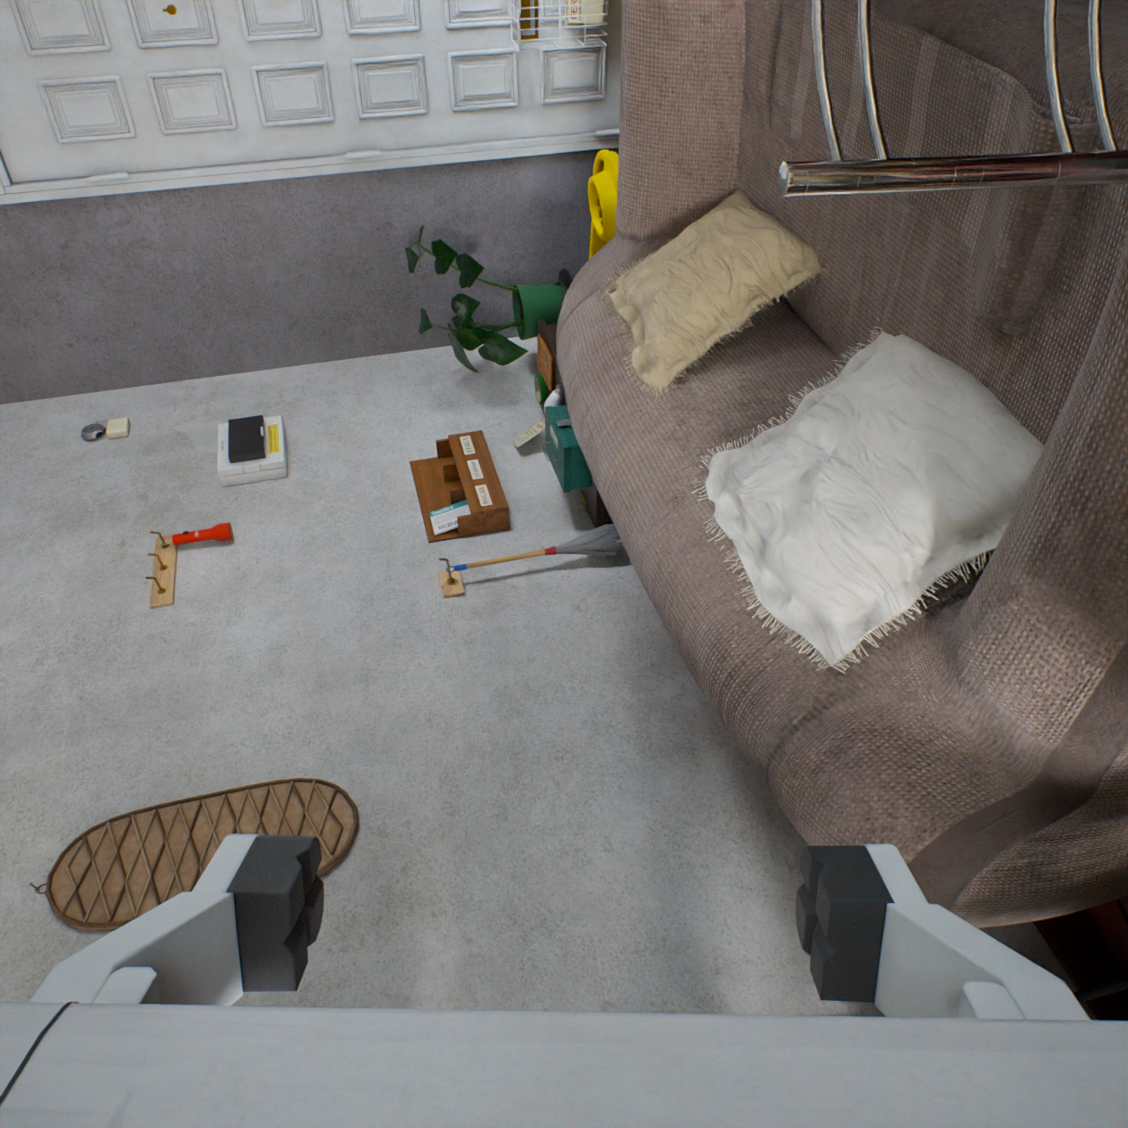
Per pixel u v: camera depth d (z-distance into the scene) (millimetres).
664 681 2298
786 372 1532
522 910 1855
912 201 1254
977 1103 94
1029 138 964
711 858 1940
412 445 3050
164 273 3095
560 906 1861
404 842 1968
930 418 1160
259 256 3139
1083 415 795
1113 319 748
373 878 1906
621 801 2042
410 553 2653
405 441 3067
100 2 2587
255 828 1970
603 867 1924
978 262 1142
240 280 3174
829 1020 105
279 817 1995
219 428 3008
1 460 2989
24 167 2796
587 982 1749
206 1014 104
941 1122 91
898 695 1072
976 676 987
